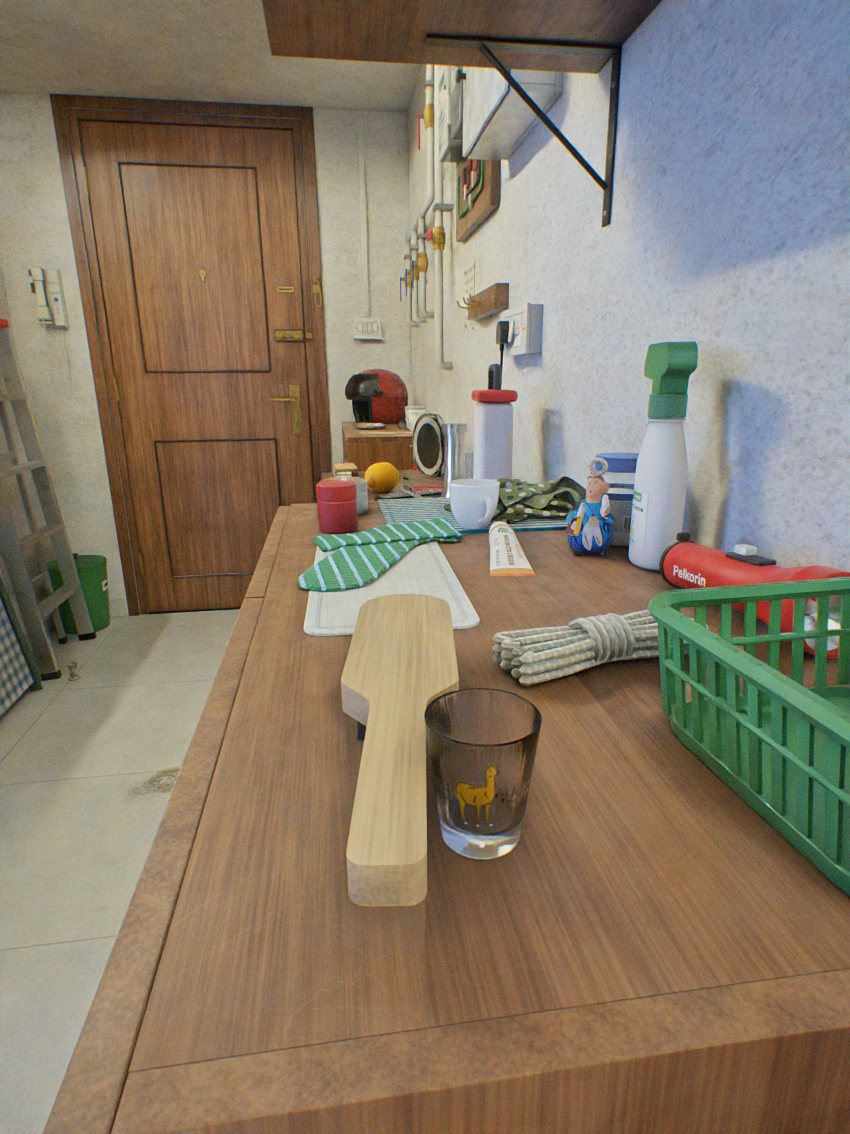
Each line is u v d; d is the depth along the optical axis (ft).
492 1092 0.601
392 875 0.680
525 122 3.759
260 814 0.962
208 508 10.110
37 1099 3.413
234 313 9.384
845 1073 0.664
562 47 2.692
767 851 0.879
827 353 1.691
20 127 8.398
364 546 2.398
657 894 0.808
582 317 3.274
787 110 1.794
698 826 0.929
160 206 8.882
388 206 9.252
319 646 1.563
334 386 9.838
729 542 2.148
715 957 0.720
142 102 8.472
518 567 2.145
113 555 10.083
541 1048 0.624
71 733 6.924
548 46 2.683
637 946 0.735
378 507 3.240
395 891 0.686
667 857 0.869
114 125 8.553
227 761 1.096
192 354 9.458
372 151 9.031
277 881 0.834
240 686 1.363
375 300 9.578
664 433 2.050
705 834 0.912
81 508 9.819
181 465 9.873
